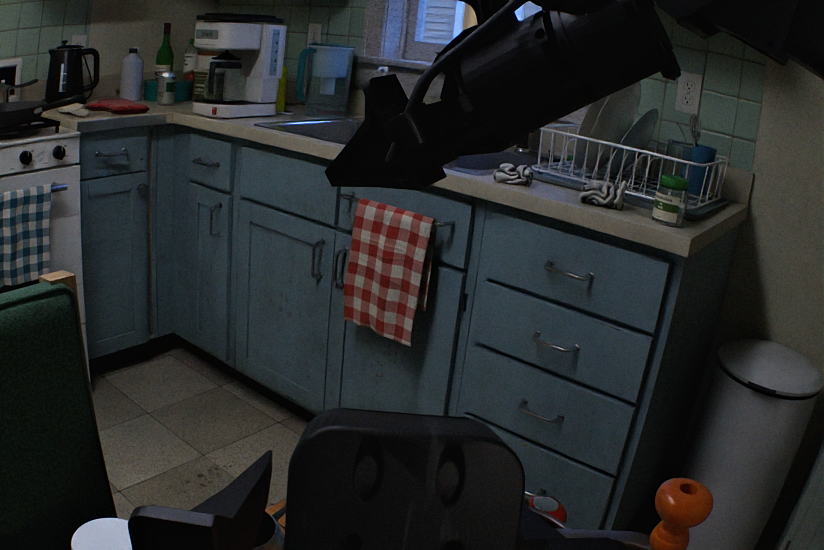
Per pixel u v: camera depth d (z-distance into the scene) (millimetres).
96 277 2152
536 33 340
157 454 1939
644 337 1380
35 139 1753
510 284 1554
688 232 1305
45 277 717
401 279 1669
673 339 1422
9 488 660
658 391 1453
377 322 1736
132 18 2547
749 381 1497
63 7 2264
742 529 1587
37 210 1761
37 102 1896
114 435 1989
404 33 2410
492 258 1569
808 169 1601
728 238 1653
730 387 1554
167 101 2314
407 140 324
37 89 2287
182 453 1966
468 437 135
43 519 702
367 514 133
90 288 2135
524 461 1625
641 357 1392
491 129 335
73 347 731
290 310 2038
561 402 1532
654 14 341
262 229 2044
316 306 1954
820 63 261
